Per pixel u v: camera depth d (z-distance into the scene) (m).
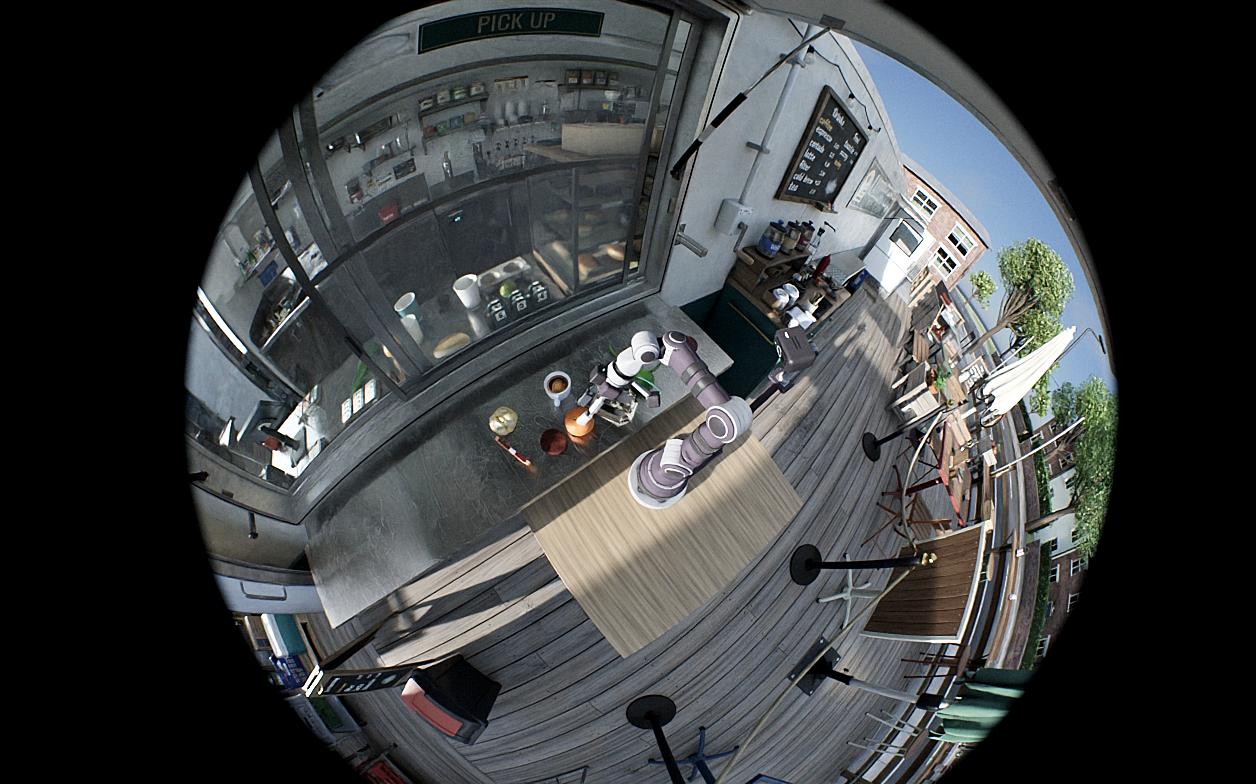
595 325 0.820
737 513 0.768
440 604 0.962
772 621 1.247
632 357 0.420
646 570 0.655
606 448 0.625
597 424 0.647
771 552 1.463
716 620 1.229
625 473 0.770
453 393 0.568
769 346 1.187
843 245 2.076
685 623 1.204
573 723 0.772
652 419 0.689
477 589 1.077
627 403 0.634
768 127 0.424
